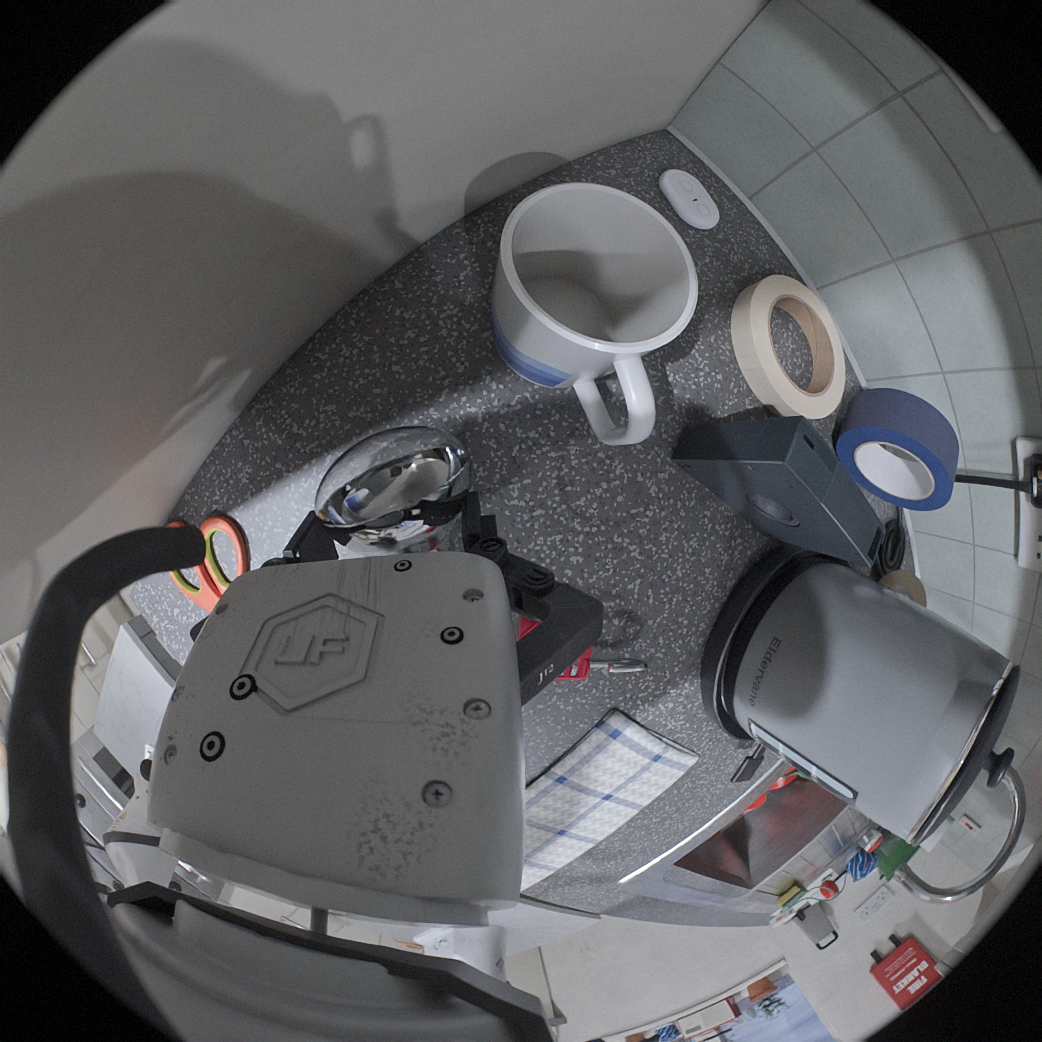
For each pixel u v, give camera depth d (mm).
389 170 118
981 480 150
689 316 133
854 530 149
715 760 289
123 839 164
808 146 122
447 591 103
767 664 210
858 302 200
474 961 388
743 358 229
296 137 67
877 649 141
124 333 75
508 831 55
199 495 203
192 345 117
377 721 67
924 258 111
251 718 64
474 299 211
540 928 513
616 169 205
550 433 228
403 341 209
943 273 103
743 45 73
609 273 185
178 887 364
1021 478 107
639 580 249
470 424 221
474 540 153
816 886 501
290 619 93
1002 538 151
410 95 78
